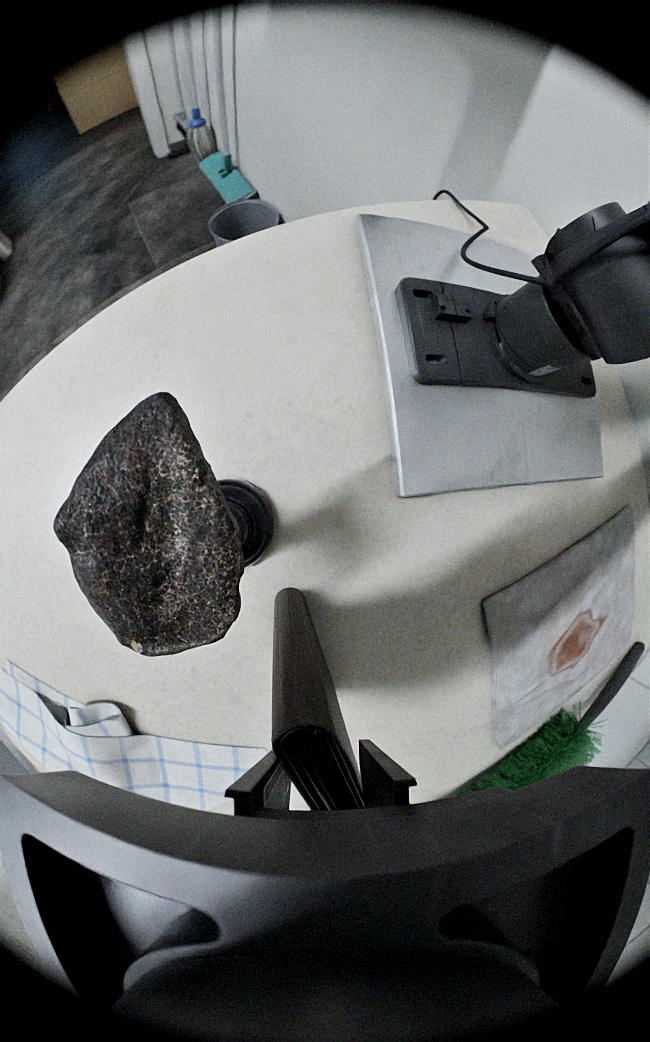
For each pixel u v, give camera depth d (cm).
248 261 15.8
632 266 5.3
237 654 19.5
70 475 15.9
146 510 6.2
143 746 18.7
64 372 14.7
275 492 18.5
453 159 19.5
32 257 66.2
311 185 45.3
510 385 17.9
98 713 17.3
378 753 7.9
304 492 18.8
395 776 5.2
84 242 73.1
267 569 19.1
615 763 21.0
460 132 14.8
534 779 21.7
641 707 24.5
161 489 6.2
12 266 63.4
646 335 6.7
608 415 22.5
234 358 16.9
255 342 16.9
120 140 54.8
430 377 16.8
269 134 36.7
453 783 25.6
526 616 22.3
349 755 10.0
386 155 25.9
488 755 25.7
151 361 16.0
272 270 16.2
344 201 42.6
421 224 16.0
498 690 23.1
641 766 17.8
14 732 15.1
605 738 25.1
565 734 24.2
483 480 19.4
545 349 13.9
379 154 26.5
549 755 23.0
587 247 6.2
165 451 6.0
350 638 20.6
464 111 11.3
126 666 18.3
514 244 18.4
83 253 74.6
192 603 7.3
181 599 7.2
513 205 17.7
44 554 16.2
